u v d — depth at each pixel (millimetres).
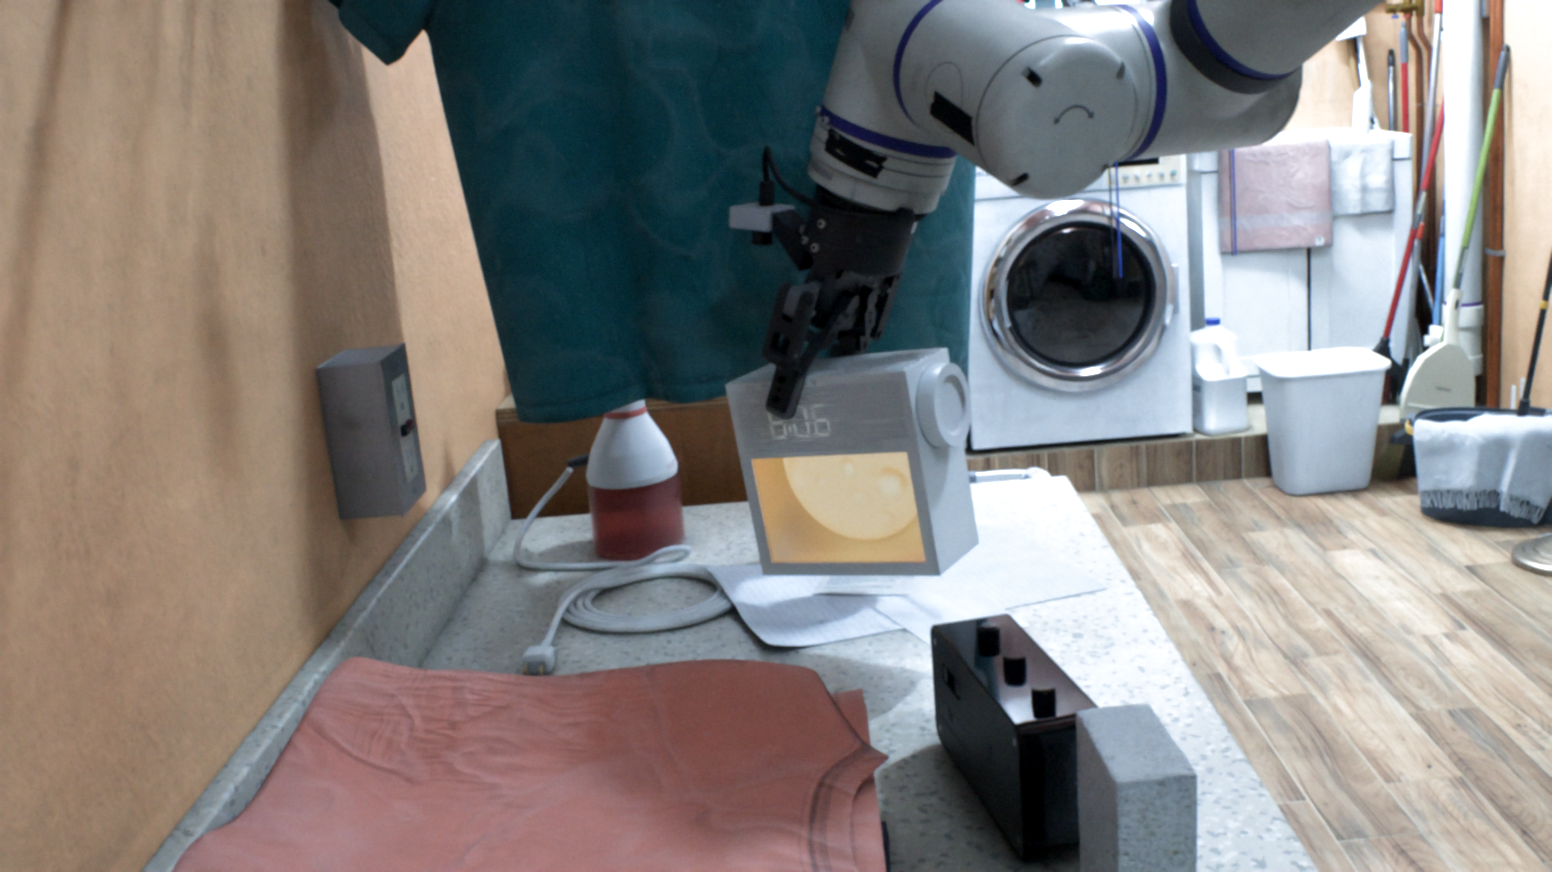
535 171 1181
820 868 707
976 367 4525
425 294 1392
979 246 4436
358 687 830
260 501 940
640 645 1216
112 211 760
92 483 718
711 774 800
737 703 838
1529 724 2830
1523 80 4180
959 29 891
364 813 761
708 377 1228
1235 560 3898
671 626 1242
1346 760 2775
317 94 1112
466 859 724
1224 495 4451
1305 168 4681
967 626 961
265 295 976
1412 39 4854
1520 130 4233
